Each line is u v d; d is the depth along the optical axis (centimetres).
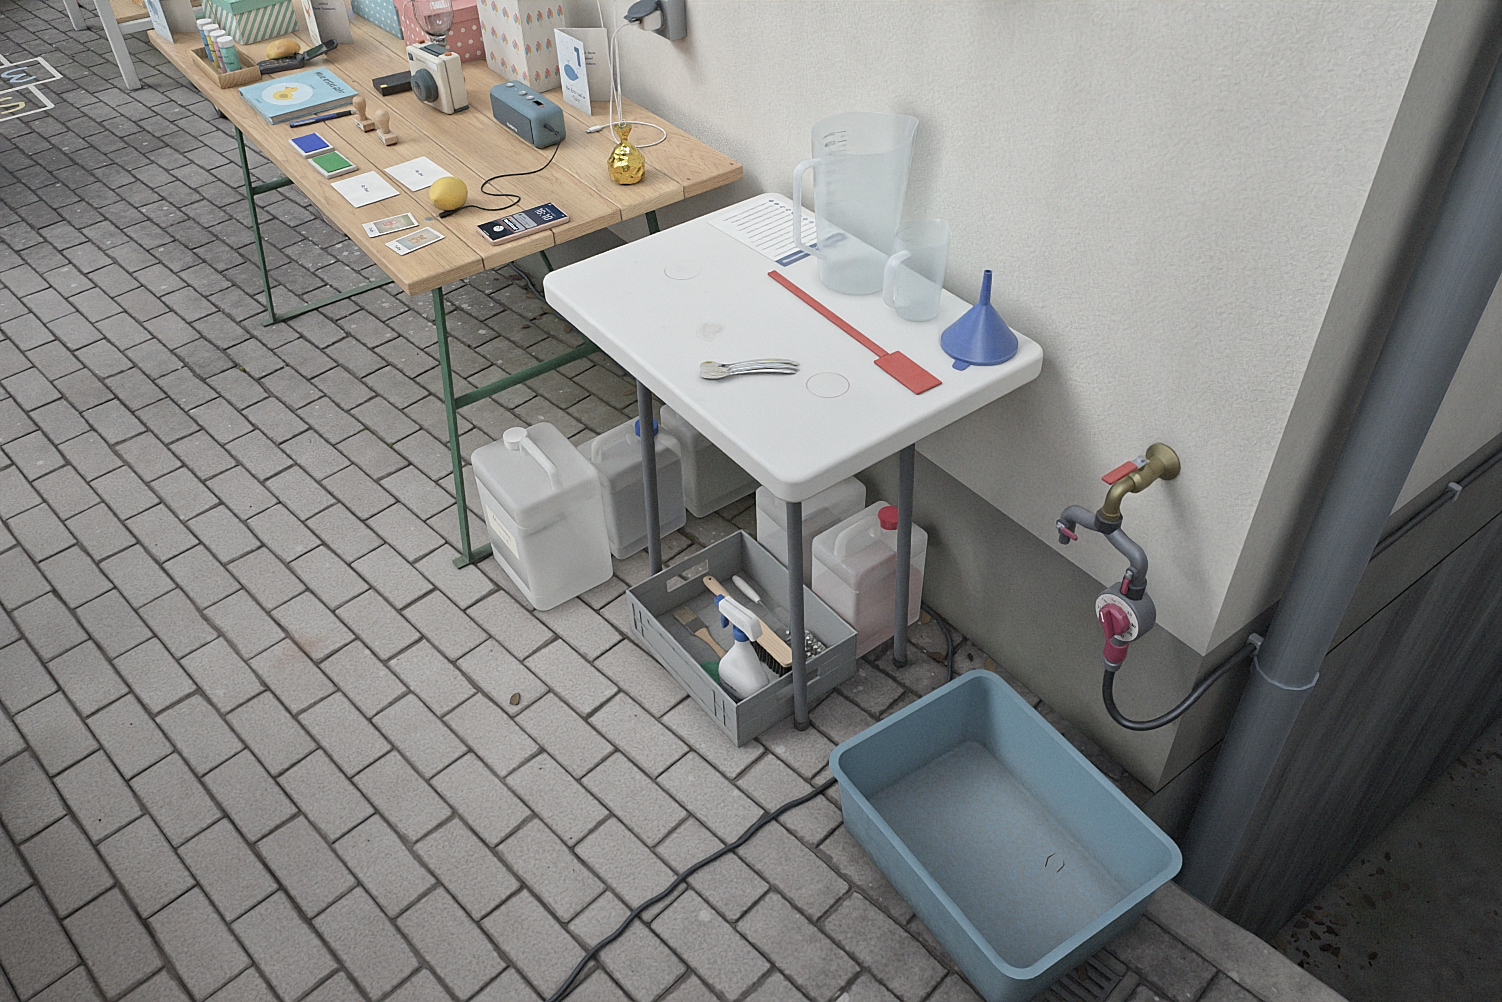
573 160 219.5
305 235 357.0
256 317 321.8
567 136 227.7
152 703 219.3
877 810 198.0
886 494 229.9
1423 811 412.6
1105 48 145.3
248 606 238.0
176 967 179.8
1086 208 158.5
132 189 383.1
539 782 204.2
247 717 216.4
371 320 319.4
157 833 197.9
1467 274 133.1
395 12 265.6
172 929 184.6
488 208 205.5
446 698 218.9
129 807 202.0
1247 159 135.9
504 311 322.3
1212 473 159.9
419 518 257.9
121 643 231.0
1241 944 179.2
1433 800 415.9
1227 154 137.7
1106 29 144.1
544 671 223.4
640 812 199.2
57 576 245.8
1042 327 175.0
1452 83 124.3
